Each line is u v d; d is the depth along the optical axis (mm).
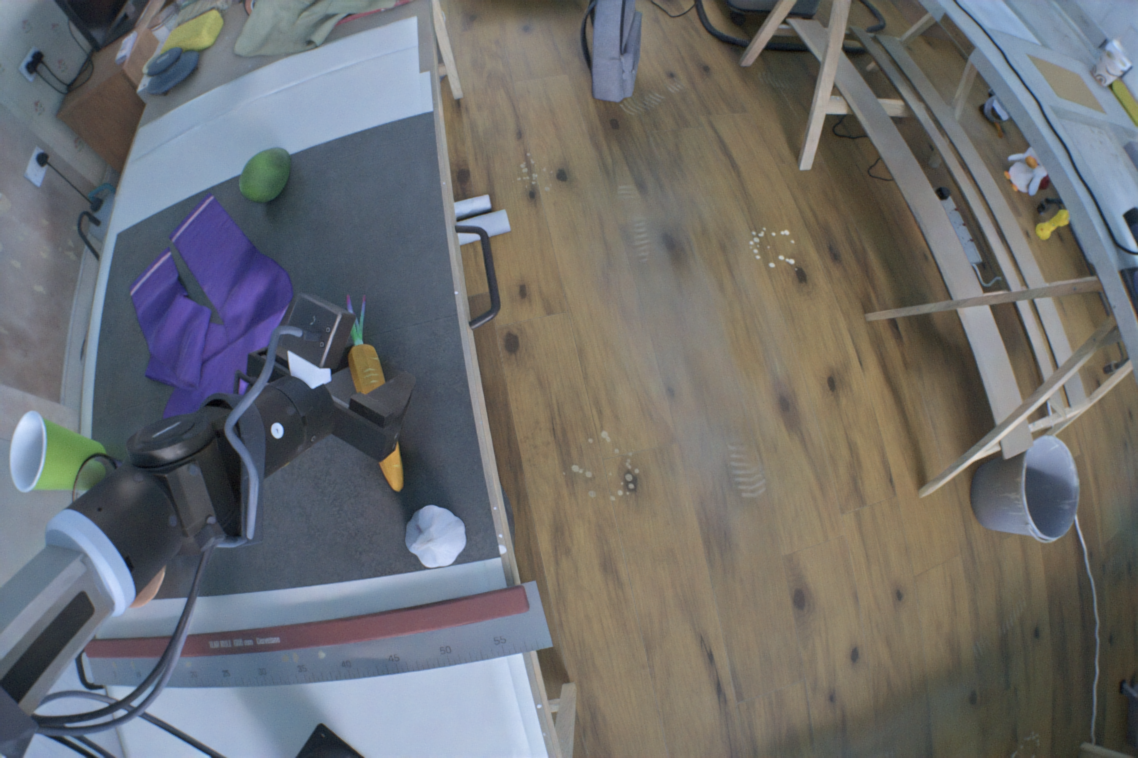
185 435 227
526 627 402
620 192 1354
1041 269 1319
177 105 576
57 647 116
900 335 1250
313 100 552
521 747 376
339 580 409
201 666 384
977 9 579
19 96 804
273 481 430
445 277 477
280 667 388
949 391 1210
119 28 1089
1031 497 1055
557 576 1115
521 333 1254
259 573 409
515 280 1289
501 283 1287
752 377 1223
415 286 475
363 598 408
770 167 1382
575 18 1566
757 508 1146
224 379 446
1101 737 886
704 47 1525
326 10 580
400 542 418
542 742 378
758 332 1251
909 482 1152
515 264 1300
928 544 1110
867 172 1389
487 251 507
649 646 1073
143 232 509
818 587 1096
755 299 1273
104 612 148
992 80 531
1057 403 930
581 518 1146
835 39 993
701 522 1141
